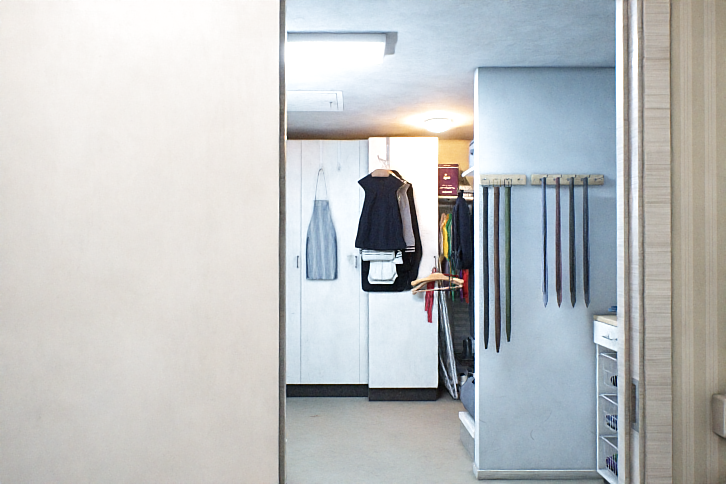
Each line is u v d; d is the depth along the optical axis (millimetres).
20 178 1049
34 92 1057
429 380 4896
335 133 5257
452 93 3882
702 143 1243
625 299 1280
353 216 5043
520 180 3291
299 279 5033
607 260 3307
